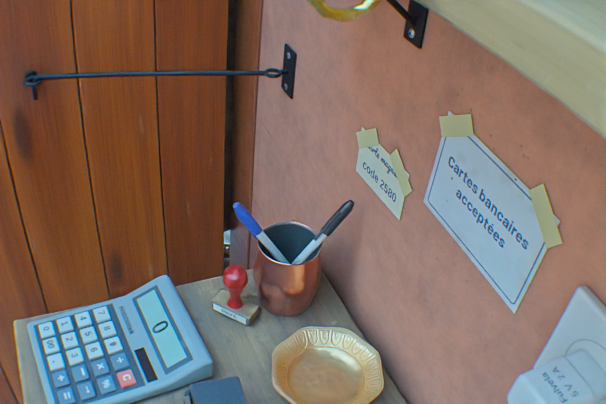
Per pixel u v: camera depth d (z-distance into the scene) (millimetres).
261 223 935
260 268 620
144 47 755
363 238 624
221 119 896
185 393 505
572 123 337
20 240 801
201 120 876
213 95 863
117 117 790
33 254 828
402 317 576
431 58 457
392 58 509
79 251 876
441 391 529
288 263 648
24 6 629
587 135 327
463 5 162
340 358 608
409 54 484
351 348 607
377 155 564
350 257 661
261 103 836
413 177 515
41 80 673
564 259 362
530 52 142
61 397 515
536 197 377
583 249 345
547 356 377
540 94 357
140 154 846
